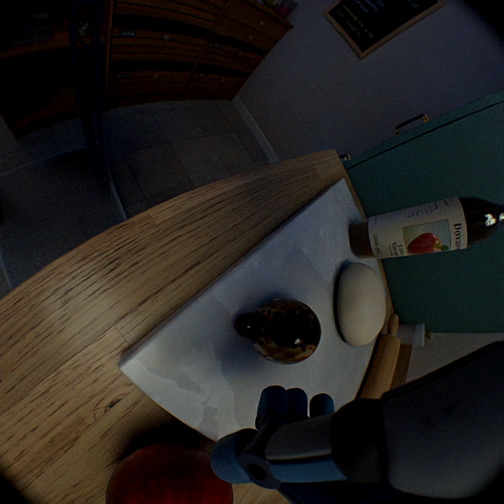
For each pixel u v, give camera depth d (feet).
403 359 1.218
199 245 0.438
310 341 0.342
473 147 0.533
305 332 0.342
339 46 2.290
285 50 2.953
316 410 0.244
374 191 1.131
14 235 1.266
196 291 0.414
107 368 0.266
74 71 0.612
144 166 3.025
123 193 2.745
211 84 3.601
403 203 1.022
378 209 1.177
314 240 0.639
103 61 1.631
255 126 4.827
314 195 0.813
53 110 1.712
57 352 0.214
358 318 0.565
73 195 1.813
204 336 0.349
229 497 0.174
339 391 0.619
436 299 1.116
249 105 4.541
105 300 0.293
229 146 4.401
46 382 0.184
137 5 1.022
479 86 1.133
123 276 0.323
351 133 3.374
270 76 3.622
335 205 0.808
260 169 0.618
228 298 0.398
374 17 1.494
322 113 3.510
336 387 0.608
